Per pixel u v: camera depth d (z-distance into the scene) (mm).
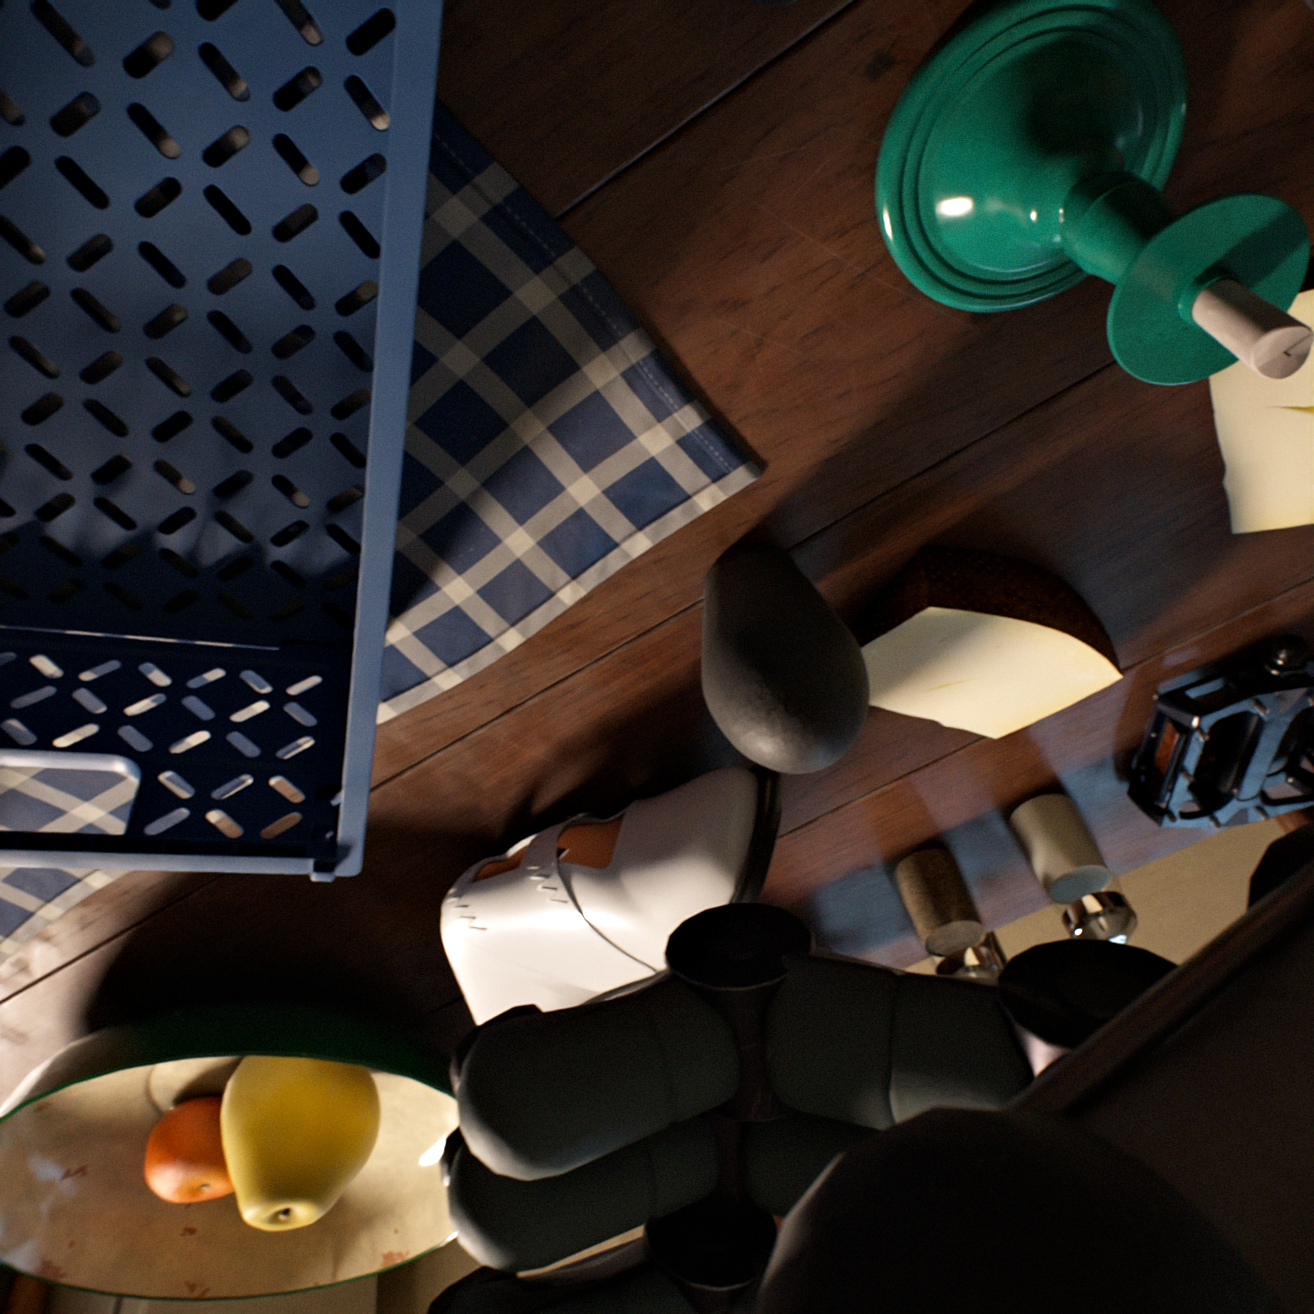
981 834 615
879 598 489
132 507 405
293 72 322
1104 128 342
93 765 384
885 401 427
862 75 351
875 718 543
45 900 547
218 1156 640
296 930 591
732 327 399
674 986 99
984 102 349
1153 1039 55
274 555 426
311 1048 547
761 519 456
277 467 402
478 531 440
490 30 329
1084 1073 53
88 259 356
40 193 334
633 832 494
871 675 510
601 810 562
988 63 345
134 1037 549
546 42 333
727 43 340
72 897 549
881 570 482
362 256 357
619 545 453
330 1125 603
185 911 569
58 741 483
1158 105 360
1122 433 452
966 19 342
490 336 388
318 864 368
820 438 434
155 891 557
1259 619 532
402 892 583
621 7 330
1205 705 567
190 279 355
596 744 530
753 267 386
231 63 318
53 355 365
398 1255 712
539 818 559
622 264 379
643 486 436
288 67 321
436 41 216
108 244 354
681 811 487
